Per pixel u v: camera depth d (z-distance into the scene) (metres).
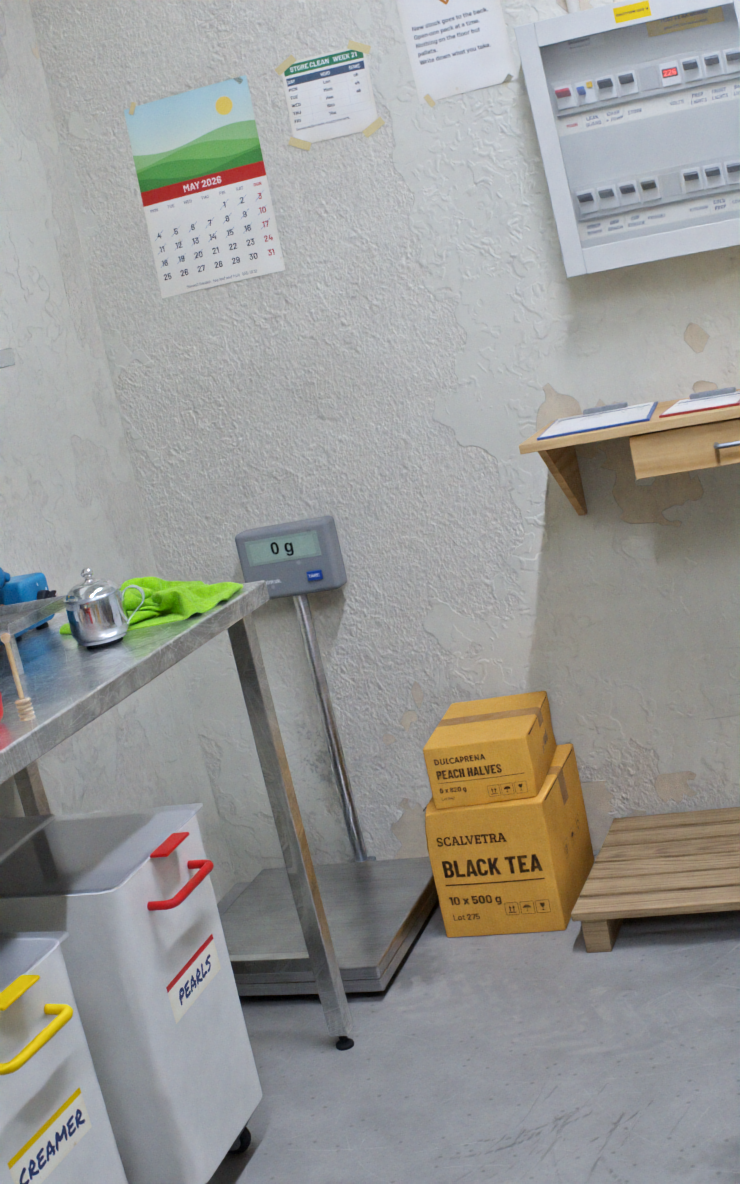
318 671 3.095
